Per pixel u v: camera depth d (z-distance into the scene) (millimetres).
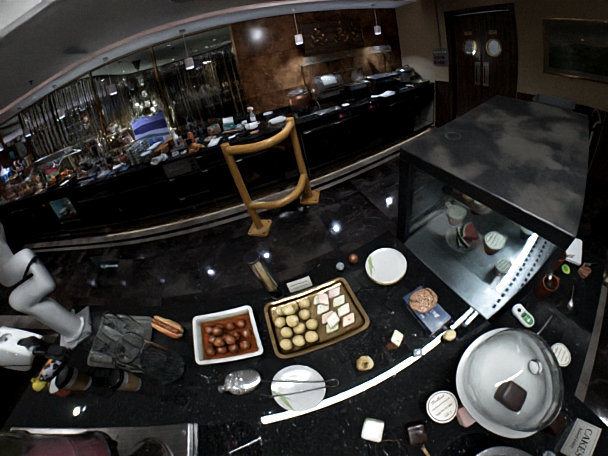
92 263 1093
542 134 443
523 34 1613
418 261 578
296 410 146
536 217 224
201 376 206
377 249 680
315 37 3126
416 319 368
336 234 1748
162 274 1283
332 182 2586
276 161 2478
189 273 1355
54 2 429
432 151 562
